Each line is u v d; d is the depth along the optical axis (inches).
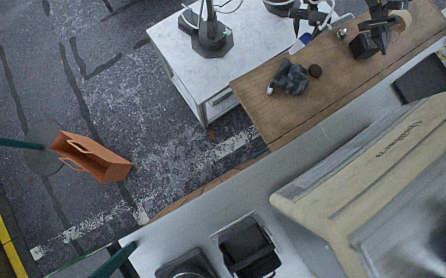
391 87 34.53
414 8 37.52
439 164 12.77
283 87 33.02
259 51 42.69
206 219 30.82
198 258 27.73
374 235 12.01
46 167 65.72
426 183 12.55
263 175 31.91
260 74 34.28
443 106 17.82
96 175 53.64
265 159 32.26
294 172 32.05
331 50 35.28
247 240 30.08
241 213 31.04
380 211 12.25
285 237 30.58
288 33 43.50
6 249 59.95
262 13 44.09
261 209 31.17
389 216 12.20
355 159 21.47
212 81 41.55
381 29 23.93
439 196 12.43
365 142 23.96
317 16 25.51
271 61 34.67
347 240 12.01
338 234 12.25
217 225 30.72
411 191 12.46
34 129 67.64
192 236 30.40
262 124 33.04
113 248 41.01
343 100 33.89
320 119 33.33
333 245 12.60
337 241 12.26
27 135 67.37
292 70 32.99
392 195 12.48
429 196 12.42
